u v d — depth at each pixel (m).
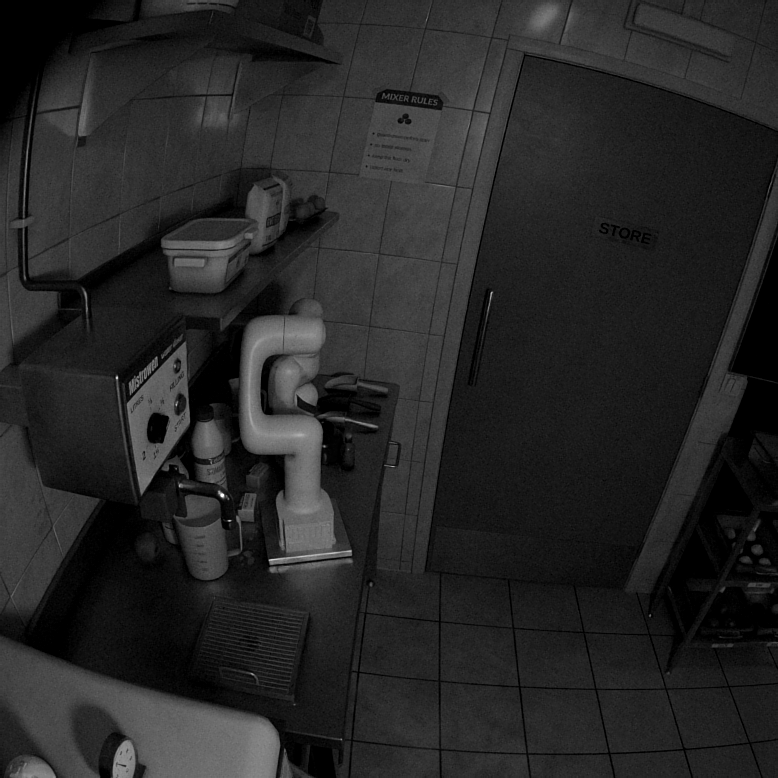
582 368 2.088
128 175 0.877
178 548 1.115
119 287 0.866
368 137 1.557
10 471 0.665
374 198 1.673
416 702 1.958
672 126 1.642
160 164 1.004
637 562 2.615
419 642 2.197
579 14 1.407
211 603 1.009
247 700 0.879
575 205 1.768
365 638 2.142
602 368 2.097
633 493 2.416
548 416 2.178
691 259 1.904
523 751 1.887
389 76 1.458
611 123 1.625
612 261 1.884
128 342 0.622
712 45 1.427
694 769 1.936
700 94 1.571
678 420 2.250
